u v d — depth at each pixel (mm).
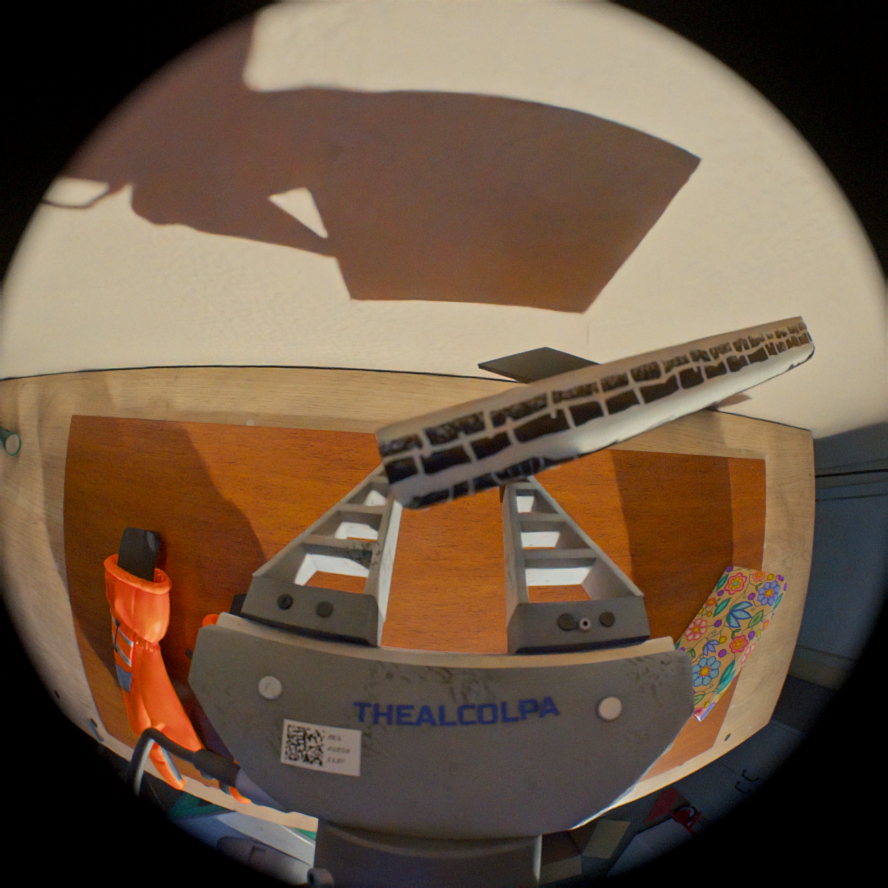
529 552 94
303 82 60
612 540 328
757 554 348
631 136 74
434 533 311
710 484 352
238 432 305
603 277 163
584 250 144
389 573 102
